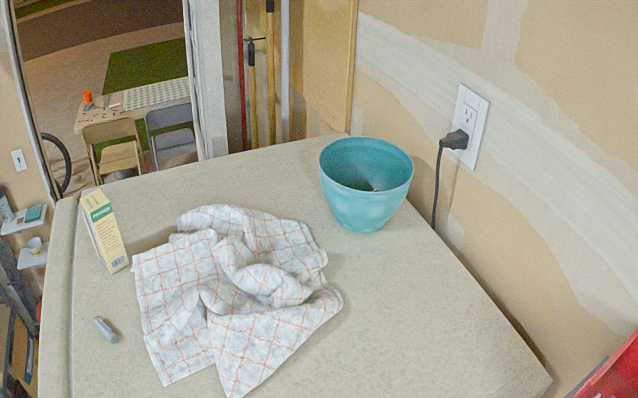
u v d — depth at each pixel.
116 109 3.121
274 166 0.846
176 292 0.572
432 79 0.681
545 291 0.516
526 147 0.511
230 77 1.951
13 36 1.383
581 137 0.414
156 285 0.571
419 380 0.480
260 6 1.499
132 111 3.085
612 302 0.397
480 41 0.545
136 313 0.546
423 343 0.525
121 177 3.631
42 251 1.884
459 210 0.688
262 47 1.582
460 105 0.620
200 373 0.481
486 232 0.629
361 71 0.916
